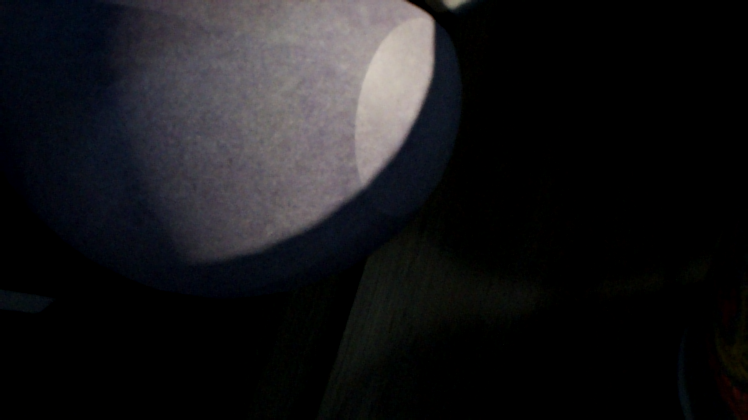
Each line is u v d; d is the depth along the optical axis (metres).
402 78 0.085
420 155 0.091
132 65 0.084
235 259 0.097
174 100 0.084
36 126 0.095
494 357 0.216
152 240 0.097
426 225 0.228
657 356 0.200
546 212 0.217
